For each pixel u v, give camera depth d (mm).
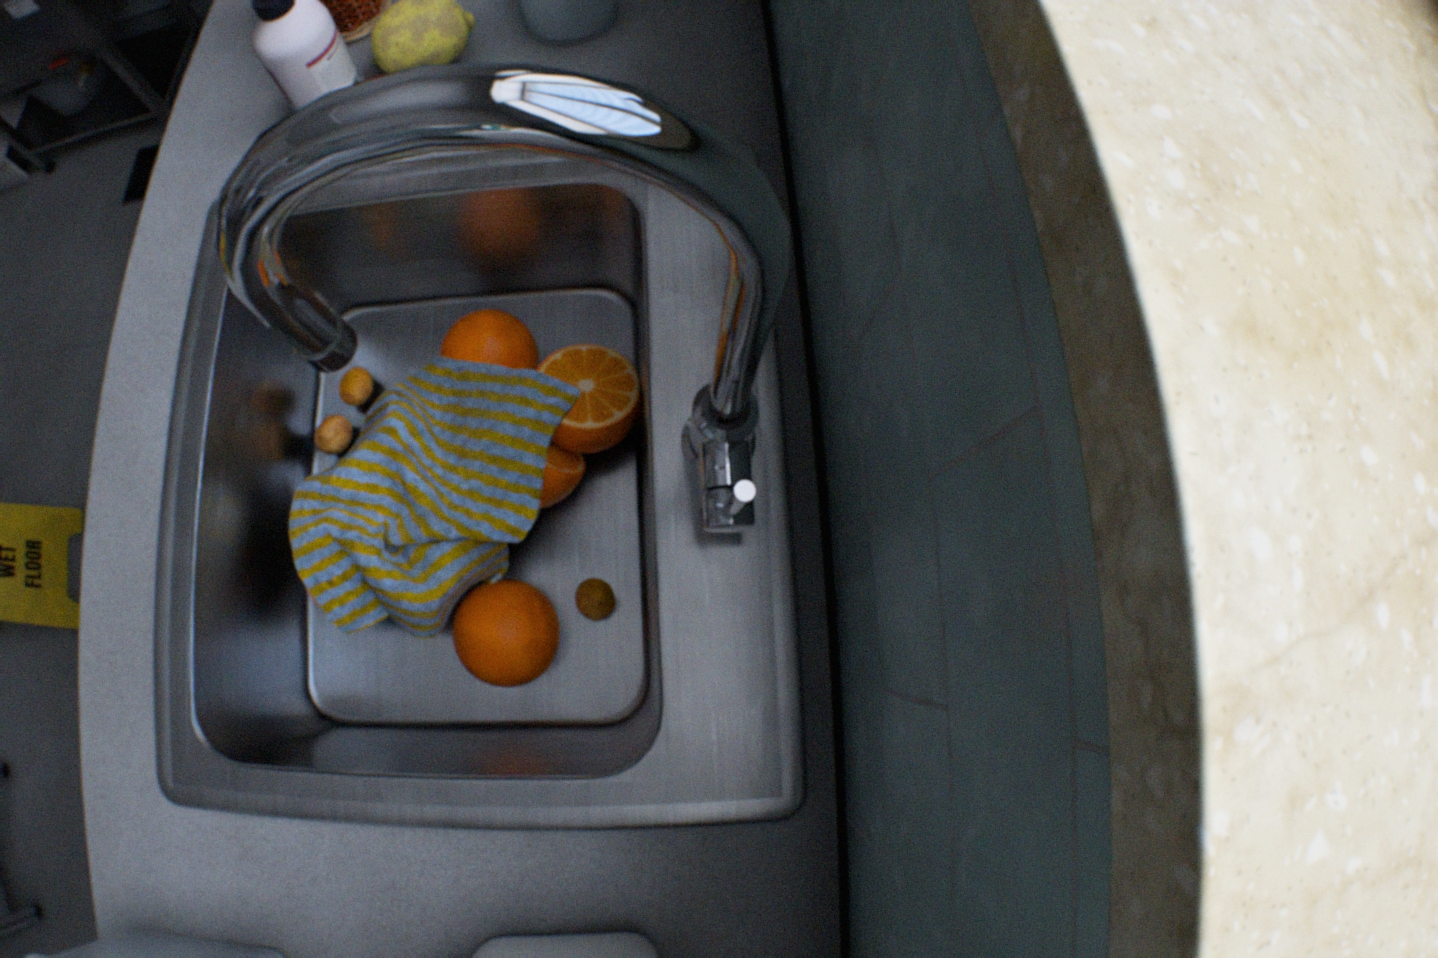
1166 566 106
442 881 439
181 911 421
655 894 443
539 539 658
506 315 649
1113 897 114
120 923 414
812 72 449
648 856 448
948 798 274
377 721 618
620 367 616
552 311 703
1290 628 98
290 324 247
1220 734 95
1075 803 176
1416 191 121
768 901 444
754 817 452
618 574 654
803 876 448
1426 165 123
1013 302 209
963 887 252
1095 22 123
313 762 468
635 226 569
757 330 286
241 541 540
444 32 516
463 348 622
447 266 646
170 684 454
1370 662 97
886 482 359
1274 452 105
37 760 1248
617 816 449
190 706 453
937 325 276
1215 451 104
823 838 453
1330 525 102
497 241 615
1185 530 102
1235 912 89
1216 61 123
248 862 433
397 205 546
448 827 444
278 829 440
